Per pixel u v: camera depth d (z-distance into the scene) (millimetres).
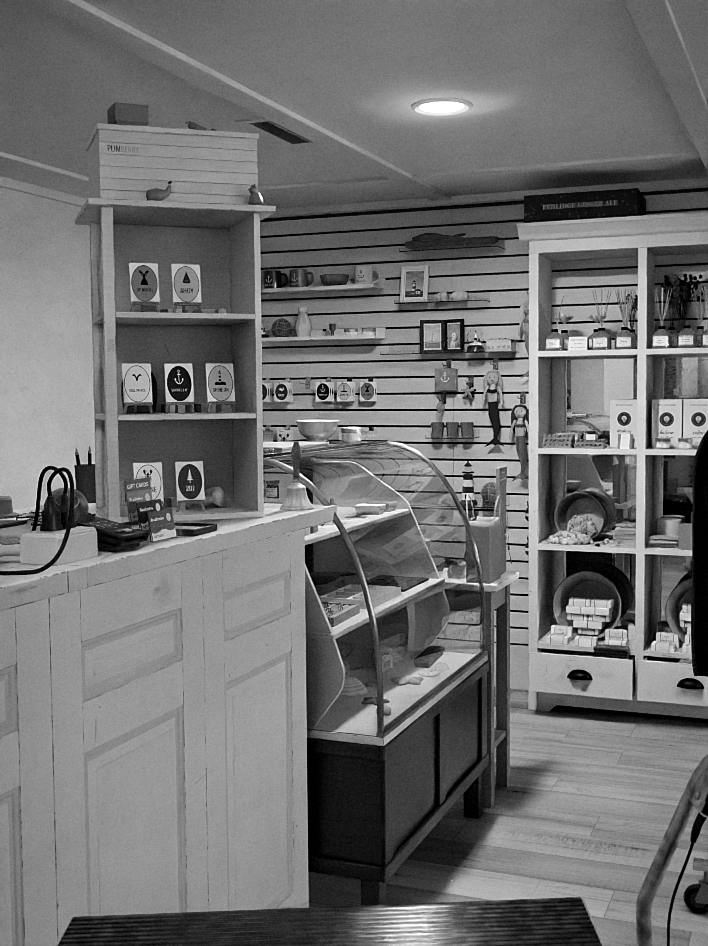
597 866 3315
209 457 2777
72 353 5201
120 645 2080
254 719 2578
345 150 4178
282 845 2727
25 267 4882
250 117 3738
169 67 3098
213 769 2403
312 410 5606
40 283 4978
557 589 5031
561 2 2658
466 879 3235
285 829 2741
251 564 2550
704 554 3008
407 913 1577
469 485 5221
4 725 1789
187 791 2304
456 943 1486
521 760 4273
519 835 3552
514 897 3117
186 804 2301
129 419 2474
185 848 2304
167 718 2243
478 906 1589
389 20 2776
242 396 2684
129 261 2690
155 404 2647
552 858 3375
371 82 3329
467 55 3070
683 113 3663
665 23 2762
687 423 4751
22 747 1819
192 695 2316
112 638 2062
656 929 2925
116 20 2743
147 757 2164
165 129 2470
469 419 5302
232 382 2598
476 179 4865
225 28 2826
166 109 3624
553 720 4788
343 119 3777
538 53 3057
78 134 3961
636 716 4837
